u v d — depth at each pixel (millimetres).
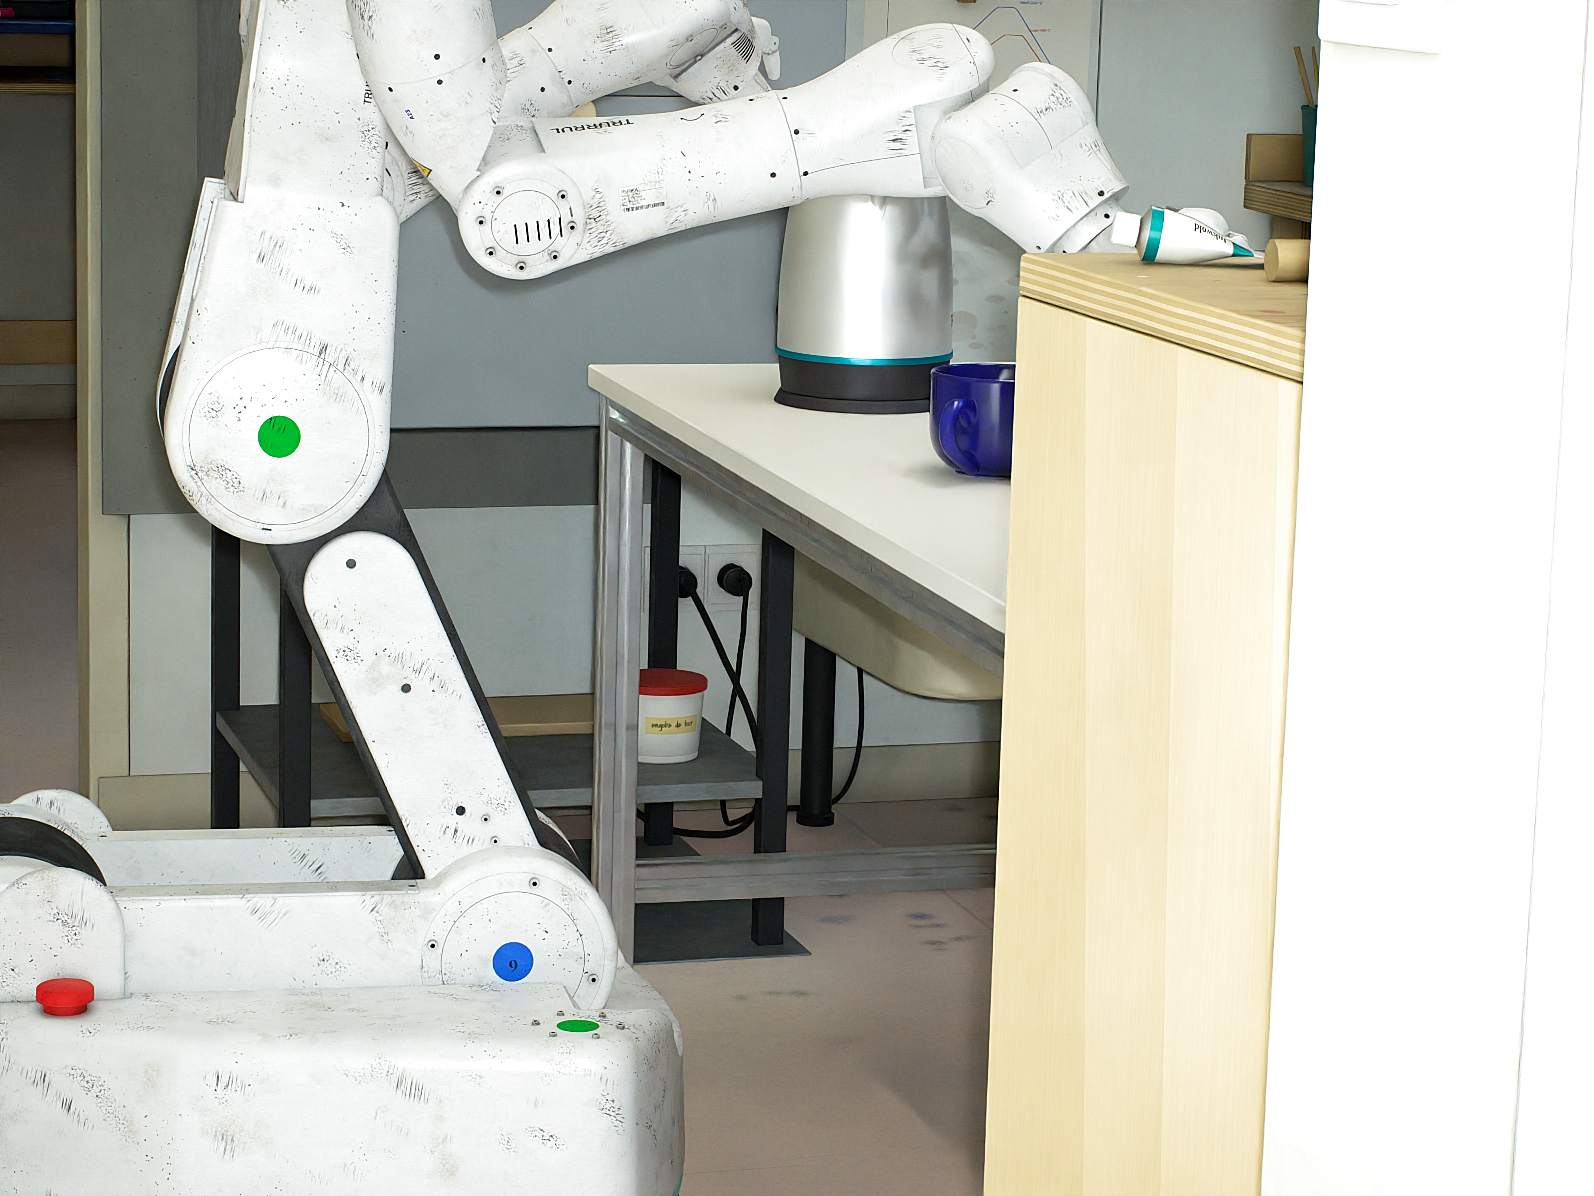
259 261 2731
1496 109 1290
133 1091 2699
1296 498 1561
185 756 4788
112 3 4566
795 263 3493
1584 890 1357
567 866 2867
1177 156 5030
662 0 3114
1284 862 1428
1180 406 1671
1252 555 1603
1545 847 1350
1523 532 1321
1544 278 1306
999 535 2858
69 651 5874
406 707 2843
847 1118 3777
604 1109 2707
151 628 4747
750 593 4951
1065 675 1808
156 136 4609
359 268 2745
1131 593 1729
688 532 4927
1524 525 1320
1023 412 1851
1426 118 1304
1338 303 1372
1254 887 1610
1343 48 1363
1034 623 1844
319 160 2739
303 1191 2697
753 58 3255
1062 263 1805
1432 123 1300
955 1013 4136
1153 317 1696
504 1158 2705
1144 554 1713
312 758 4376
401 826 2870
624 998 3014
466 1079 2700
